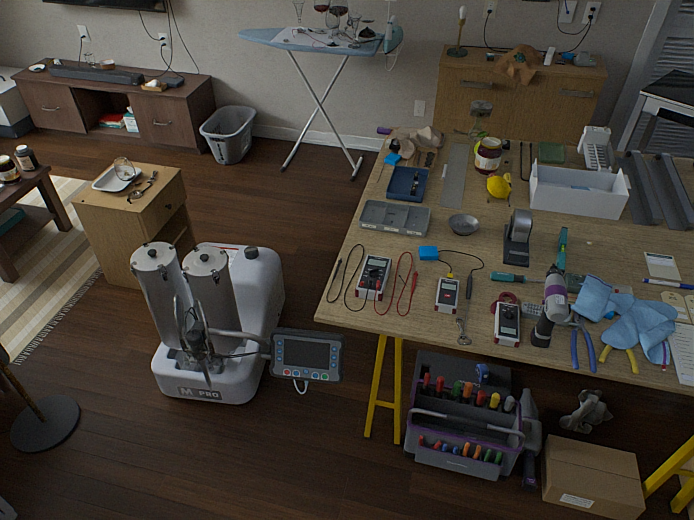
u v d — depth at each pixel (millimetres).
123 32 3673
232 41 3500
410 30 3151
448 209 1859
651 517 1813
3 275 2692
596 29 2893
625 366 1334
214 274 1738
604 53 2962
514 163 2091
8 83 3844
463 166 2079
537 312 1444
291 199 3294
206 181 3463
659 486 1893
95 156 3725
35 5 3717
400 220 1806
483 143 1951
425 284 1569
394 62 3217
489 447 1779
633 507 1727
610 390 2199
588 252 1672
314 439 2041
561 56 2958
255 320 2220
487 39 3071
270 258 2344
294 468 1953
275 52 3471
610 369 1328
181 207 2714
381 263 1585
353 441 2033
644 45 2870
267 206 3239
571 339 1390
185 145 3681
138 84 3529
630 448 2003
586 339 1390
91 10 3626
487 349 1379
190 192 3366
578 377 2249
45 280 2742
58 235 3030
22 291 2681
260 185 3420
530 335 1414
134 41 3697
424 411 1789
